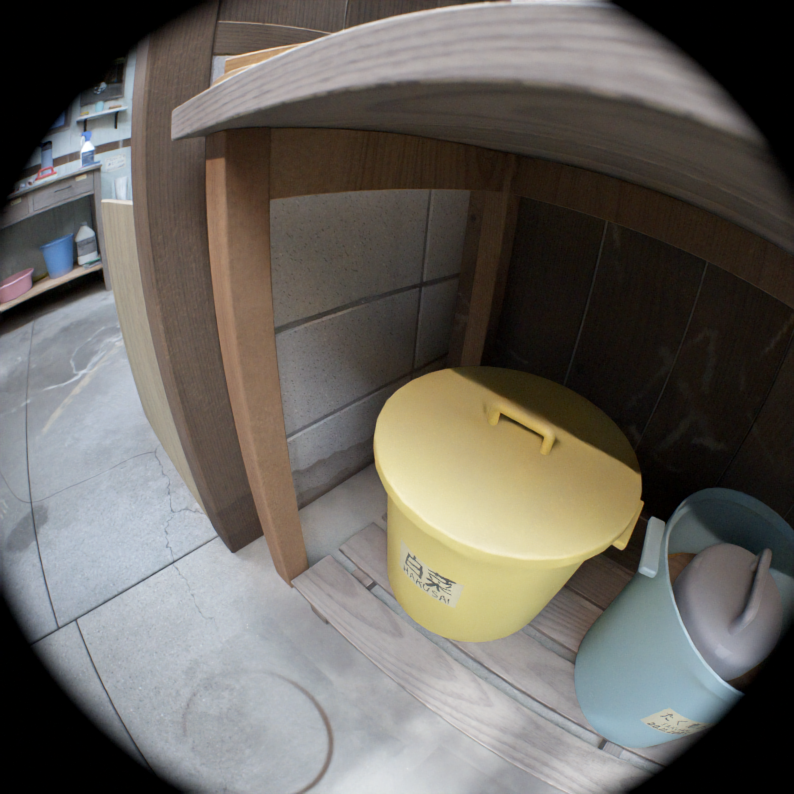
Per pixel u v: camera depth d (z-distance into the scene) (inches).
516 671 19.80
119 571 23.12
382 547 27.39
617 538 15.25
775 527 15.16
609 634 16.81
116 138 65.89
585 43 2.60
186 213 14.52
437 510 15.40
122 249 19.85
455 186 20.38
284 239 19.44
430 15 3.47
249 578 25.43
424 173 18.16
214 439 21.57
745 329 18.23
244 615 22.92
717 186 5.86
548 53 2.94
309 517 30.81
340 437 30.99
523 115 5.67
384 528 30.69
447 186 19.90
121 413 38.45
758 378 18.47
